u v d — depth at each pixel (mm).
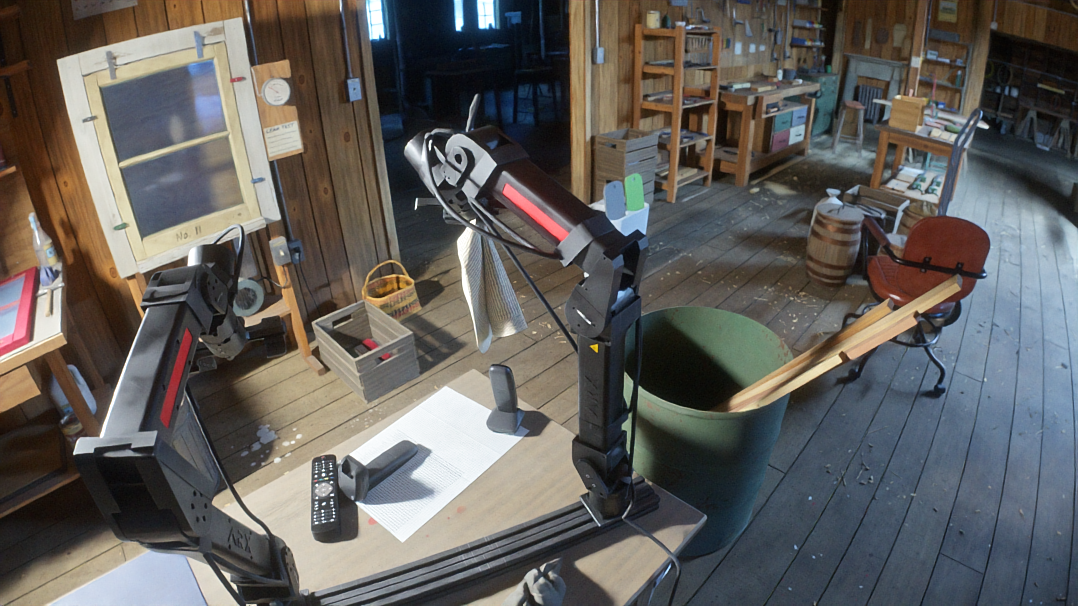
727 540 1577
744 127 4460
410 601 710
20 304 1335
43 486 1419
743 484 1428
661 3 4052
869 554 1486
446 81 7875
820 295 2961
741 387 1741
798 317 2763
